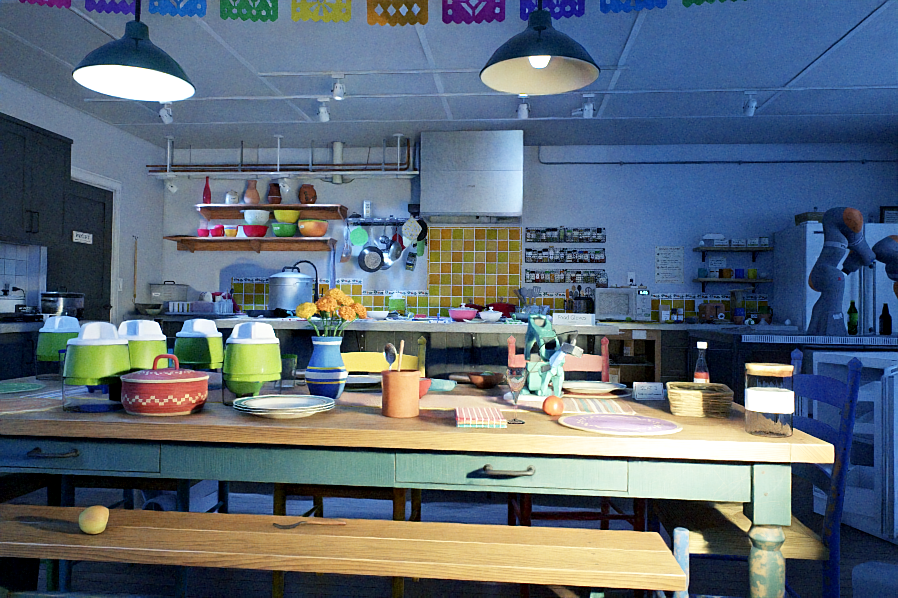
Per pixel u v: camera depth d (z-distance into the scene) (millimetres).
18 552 1687
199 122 6112
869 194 6486
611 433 1578
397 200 6935
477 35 4077
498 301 6799
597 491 1602
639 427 1643
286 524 1855
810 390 2051
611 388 2303
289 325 4170
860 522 3319
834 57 4351
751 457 1511
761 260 6570
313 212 6997
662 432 1585
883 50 4226
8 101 4989
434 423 1694
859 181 6498
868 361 3286
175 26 4011
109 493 3787
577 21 3859
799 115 5623
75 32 4123
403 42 4201
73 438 1732
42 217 4880
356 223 6871
